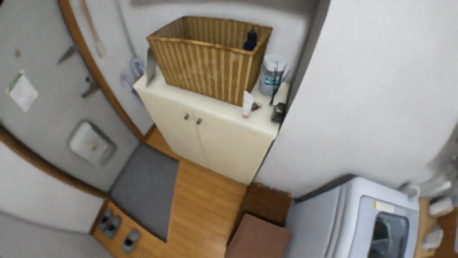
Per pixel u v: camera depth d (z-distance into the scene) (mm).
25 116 363
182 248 1047
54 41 414
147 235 1070
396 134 352
